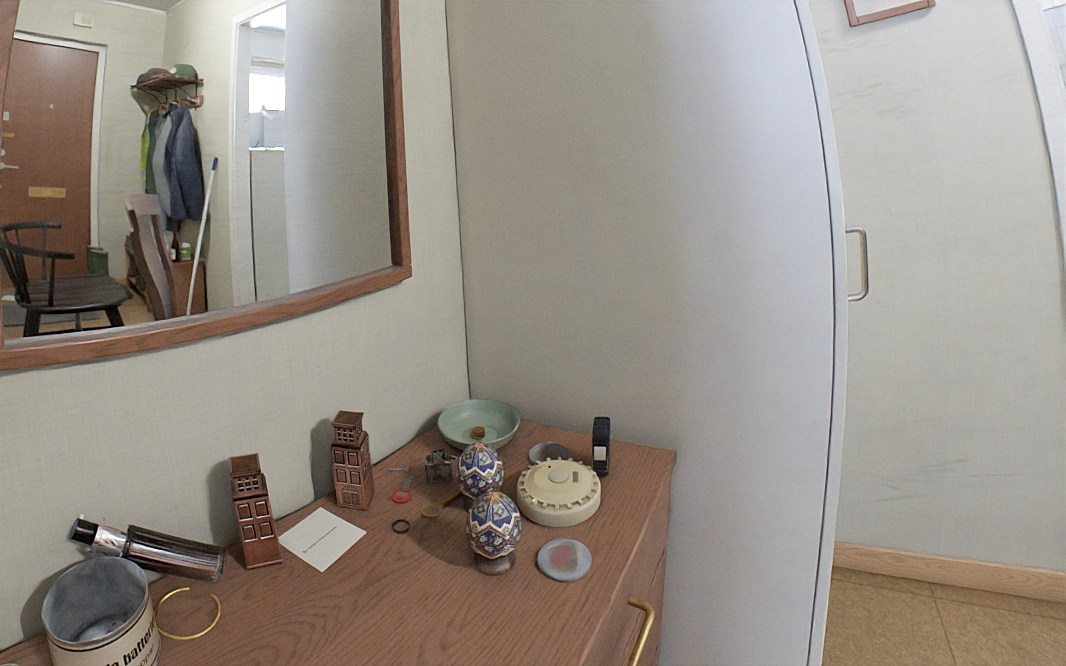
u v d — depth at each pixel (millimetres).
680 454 409
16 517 176
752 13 515
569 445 460
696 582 312
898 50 730
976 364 436
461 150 778
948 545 318
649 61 599
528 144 697
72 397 261
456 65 824
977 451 366
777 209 442
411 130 716
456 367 643
